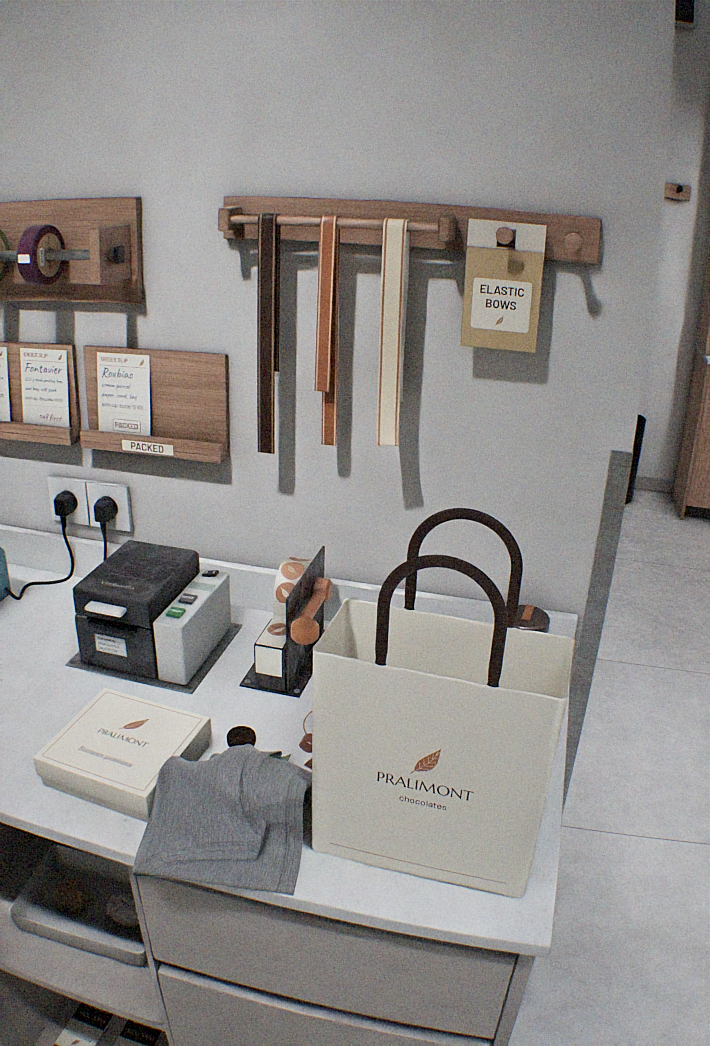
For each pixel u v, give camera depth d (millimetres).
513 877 785
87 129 1102
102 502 1313
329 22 970
